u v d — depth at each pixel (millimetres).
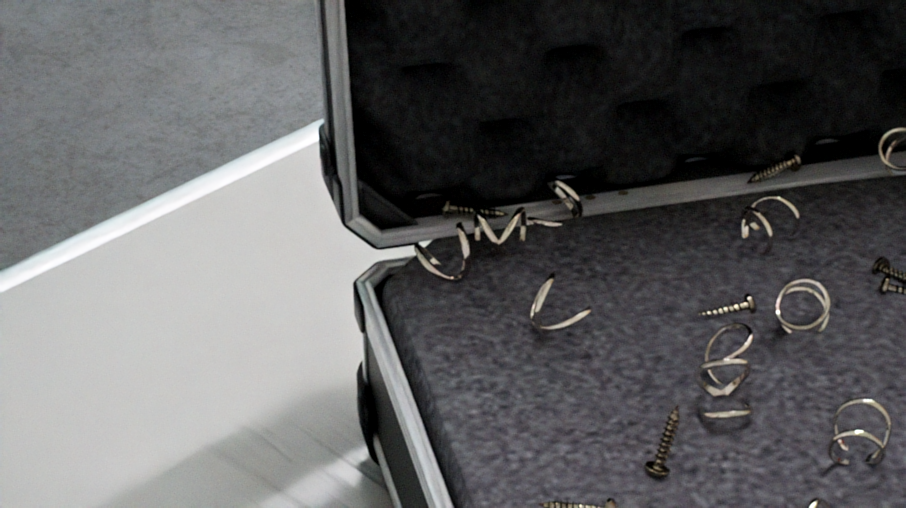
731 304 764
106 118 2434
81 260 946
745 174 847
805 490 687
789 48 833
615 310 765
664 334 753
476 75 811
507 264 790
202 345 894
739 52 834
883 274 780
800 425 712
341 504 811
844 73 846
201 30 2599
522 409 721
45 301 921
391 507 810
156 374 878
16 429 851
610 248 797
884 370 735
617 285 777
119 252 950
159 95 2474
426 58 803
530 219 813
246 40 2577
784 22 831
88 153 2373
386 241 816
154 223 969
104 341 897
